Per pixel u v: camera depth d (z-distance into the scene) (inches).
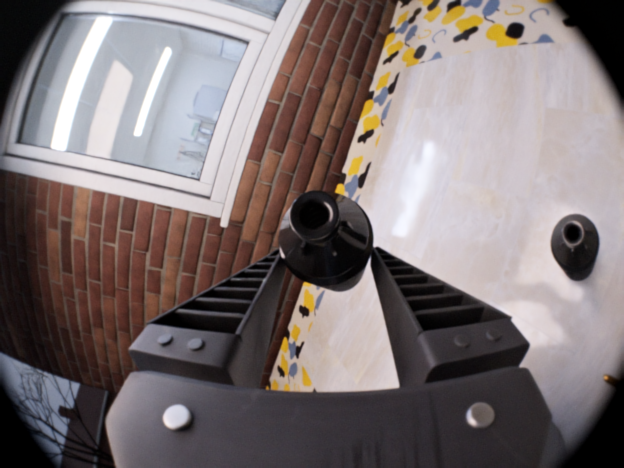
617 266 5.17
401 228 19.69
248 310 2.95
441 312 2.65
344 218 3.94
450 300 3.00
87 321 27.38
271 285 4.04
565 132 8.06
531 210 10.26
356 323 22.17
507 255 11.35
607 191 5.89
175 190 29.42
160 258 29.97
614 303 4.99
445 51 16.72
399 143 21.47
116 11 16.09
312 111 31.43
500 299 11.21
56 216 21.74
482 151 13.62
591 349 5.55
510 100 11.41
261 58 26.34
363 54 30.81
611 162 5.50
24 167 17.11
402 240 19.35
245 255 34.68
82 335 27.50
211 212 30.89
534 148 10.10
